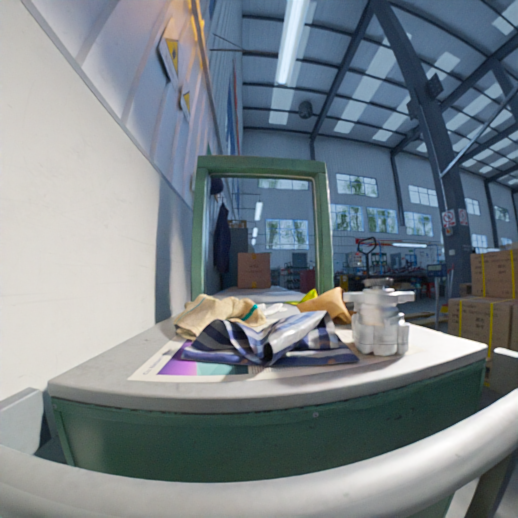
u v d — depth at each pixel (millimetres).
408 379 184
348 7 3787
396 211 10558
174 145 854
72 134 280
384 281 255
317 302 444
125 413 146
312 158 9858
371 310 253
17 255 202
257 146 9783
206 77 1206
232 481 153
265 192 9633
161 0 456
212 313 366
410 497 62
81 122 295
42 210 243
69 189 298
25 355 201
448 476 66
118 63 369
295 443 164
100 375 171
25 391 115
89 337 353
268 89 7165
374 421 176
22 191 202
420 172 11104
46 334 246
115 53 345
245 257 1878
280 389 174
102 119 354
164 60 580
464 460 71
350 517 59
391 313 240
